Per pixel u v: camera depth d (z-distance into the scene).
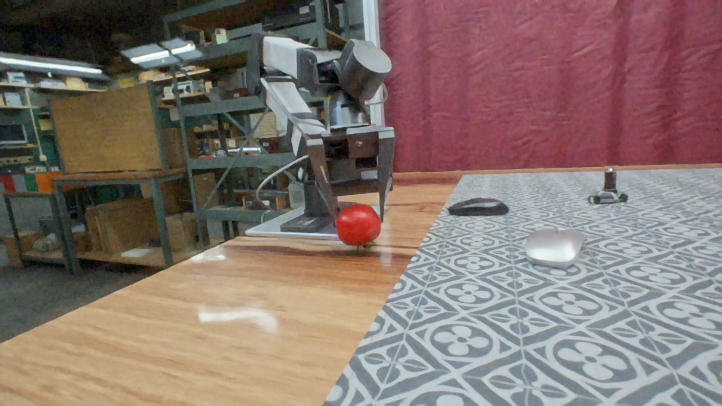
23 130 5.036
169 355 0.286
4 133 4.846
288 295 0.376
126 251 2.972
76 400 0.242
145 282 0.445
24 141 5.047
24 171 4.965
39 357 0.298
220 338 0.304
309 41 2.016
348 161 0.496
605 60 1.029
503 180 0.969
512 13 1.103
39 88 5.214
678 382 0.215
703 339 0.252
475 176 1.078
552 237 0.415
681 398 0.203
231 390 0.240
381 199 0.477
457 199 0.776
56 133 2.873
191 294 0.398
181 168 2.633
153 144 2.476
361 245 0.520
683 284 0.331
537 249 0.403
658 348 0.246
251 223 4.408
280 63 0.662
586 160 1.105
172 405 0.230
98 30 5.980
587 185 0.813
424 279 0.387
